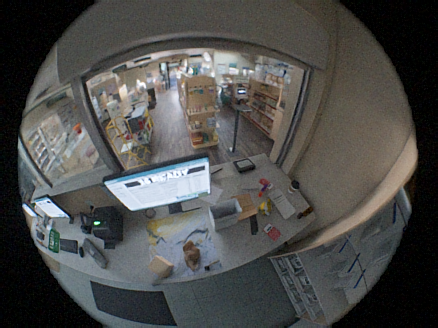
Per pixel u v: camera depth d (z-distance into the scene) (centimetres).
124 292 61.1
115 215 61.6
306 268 55.9
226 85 426.4
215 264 55.9
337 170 60.2
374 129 26.4
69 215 41.5
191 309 66.9
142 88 765.2
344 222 41.3
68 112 191.4
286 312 49.7
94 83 340.9
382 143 22.0
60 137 164.7
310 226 88.2
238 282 98.3
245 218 75.6
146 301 62.3
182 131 333.9
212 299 80.6
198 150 273.8
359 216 28.0
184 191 62.9
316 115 63.2
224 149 277.3
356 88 29.9
